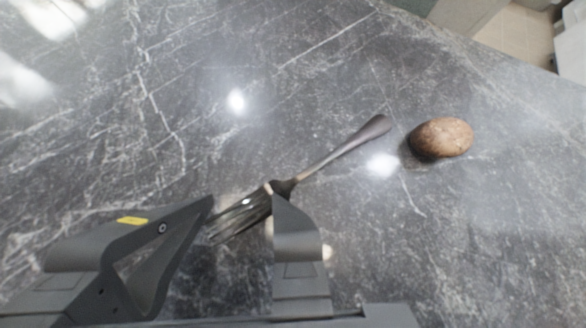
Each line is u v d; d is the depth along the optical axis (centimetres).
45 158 14.2
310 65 20.7
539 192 18.8
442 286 14.7
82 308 5.9
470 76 23.4
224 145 16.4
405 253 15.2
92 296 6.1
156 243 13.3
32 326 5.0
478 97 22.3
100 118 15.8
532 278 15.8
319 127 18.2
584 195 19.4
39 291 5.8
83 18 19.0
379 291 14.0
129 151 15.2
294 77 19.9
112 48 18.2
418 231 16.0
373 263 14.6
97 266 6.4
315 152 17.2
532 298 15.3
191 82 18.1
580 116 23.4
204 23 20.8
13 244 12.3
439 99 21.4
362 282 14.1
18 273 11.8
